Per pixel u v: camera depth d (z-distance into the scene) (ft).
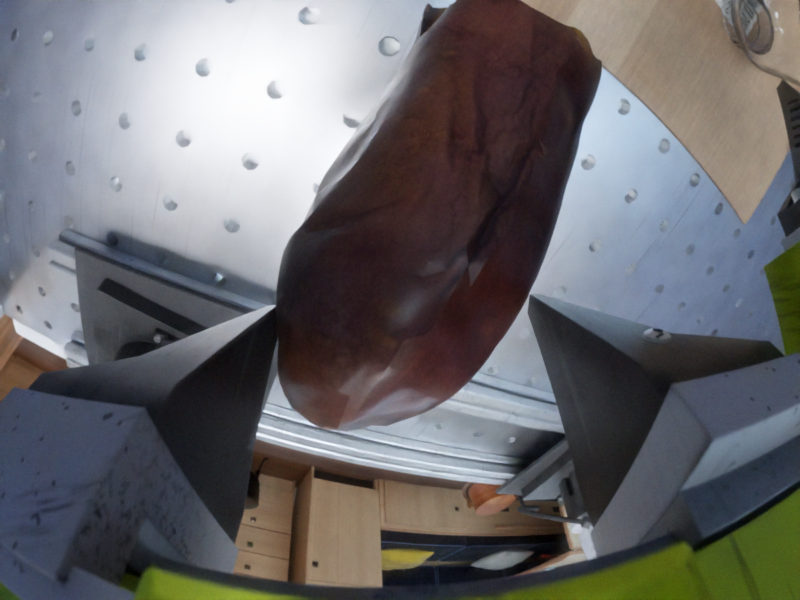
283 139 0.718
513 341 1.103
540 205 0.292
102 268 0.726
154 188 0.745
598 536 0.184
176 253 0.856
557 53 0.265
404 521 6.858
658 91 0.643
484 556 7.736
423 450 1.372
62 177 0.677
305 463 7.023
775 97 0.587
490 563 7.499
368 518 6.656
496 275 0.269
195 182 0.752
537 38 0.257
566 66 0.271
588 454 0.213
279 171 0.760
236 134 0.699
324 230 0.279
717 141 0.703
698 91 0.628
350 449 1.236
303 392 0.279
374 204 0.263
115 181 0.740
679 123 0.686
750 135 0.677
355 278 0.253
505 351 1.127
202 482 0.174
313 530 5.972
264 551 5.886
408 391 0.275
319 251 0.265
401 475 7.471
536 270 0.312
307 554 5.547
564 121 0.292
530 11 0.253
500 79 0.259
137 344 0.797
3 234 0.729
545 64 0.264
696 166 0.766
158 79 0.594
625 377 0.175
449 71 0.264
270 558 5.828
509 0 0.256
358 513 6.653
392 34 0.602
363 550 6.062
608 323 0.232
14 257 0.785
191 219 0.805
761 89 0.584
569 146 0.315
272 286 0.937
